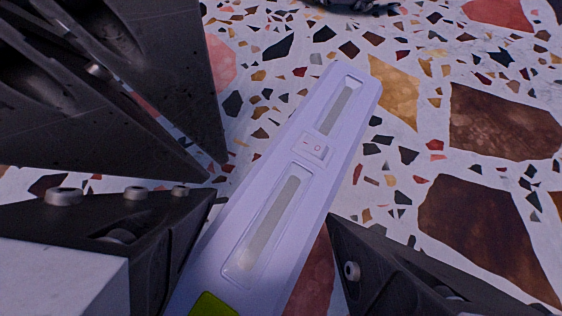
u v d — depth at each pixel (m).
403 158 0.166
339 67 0.129
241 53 0.213
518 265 0.137
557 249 0.140
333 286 0.135
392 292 0.051
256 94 0.193
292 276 0.074
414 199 0.154
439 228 0.146
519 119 0.176
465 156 0.165
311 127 0.104
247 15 0.234
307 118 0.107
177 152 0.065
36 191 0.165
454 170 0.162
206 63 0.057
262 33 0.222
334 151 0.099
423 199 0.154
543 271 0.135
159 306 0.050
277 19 0.230
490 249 0.141
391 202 0.154
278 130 0.179
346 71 0.129
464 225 0.147
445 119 0.178
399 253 0.062
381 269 0.056
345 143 0.103
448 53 0.205
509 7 0.227
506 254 0.139
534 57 0.200
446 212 0.150
